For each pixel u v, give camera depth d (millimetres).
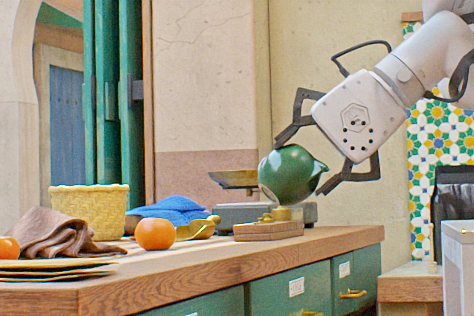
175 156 3114
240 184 2488
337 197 3155
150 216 2555
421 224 3082
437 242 2875
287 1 3238
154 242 1893
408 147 3109
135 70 3235
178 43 3142
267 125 3178
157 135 3131
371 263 2759
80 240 1682
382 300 2537
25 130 7728
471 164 2900
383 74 1638
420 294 2520
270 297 1865
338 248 2381
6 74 7690
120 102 3175
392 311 2566
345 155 1656
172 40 3146
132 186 3160
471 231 1415
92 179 3163
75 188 2307
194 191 3093
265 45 3203
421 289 2520
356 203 3141
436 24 1641
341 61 3187
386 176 3129
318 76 3198
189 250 1879
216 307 1591
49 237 1676
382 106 1621
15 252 1605
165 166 3118
